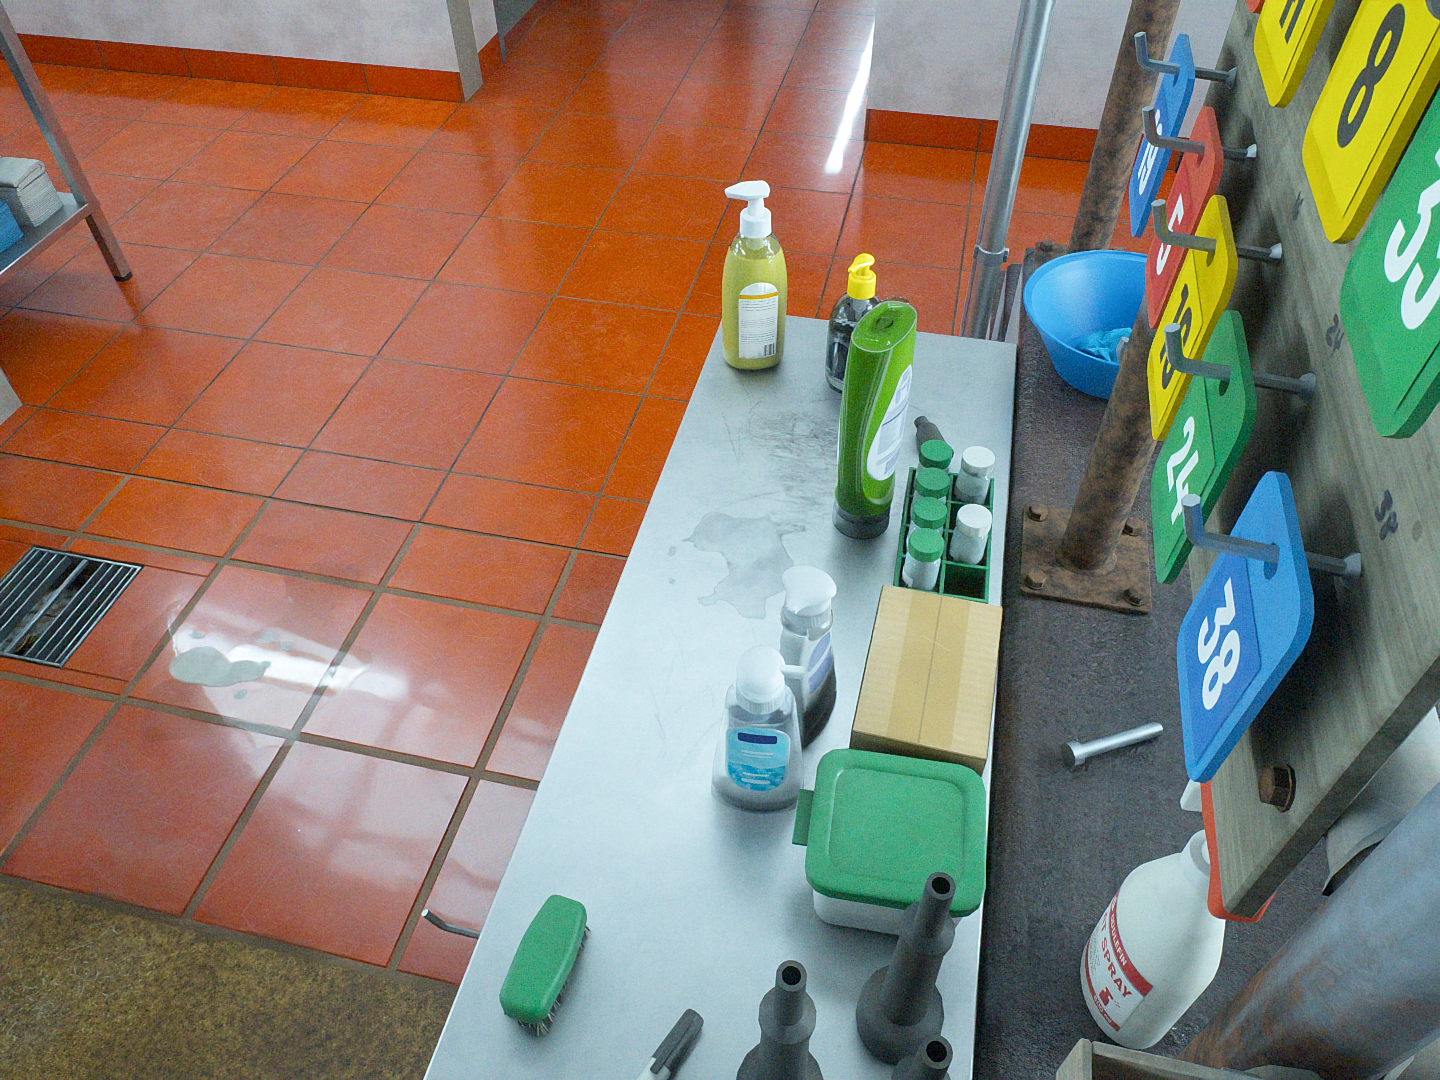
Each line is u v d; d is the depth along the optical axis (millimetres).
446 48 3280
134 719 1779
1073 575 976
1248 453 459
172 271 2734
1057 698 889
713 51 3656
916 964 611
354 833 1629
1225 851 410
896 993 651
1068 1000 719
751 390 1195
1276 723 380
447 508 2118
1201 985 618
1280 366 436
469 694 1805
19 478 2196
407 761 1719
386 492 2152
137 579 1997
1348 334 295
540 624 1913
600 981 742
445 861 1595
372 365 2446
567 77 3524
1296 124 466
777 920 770
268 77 3497
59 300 2648
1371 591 322
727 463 1111
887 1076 696
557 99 3409
